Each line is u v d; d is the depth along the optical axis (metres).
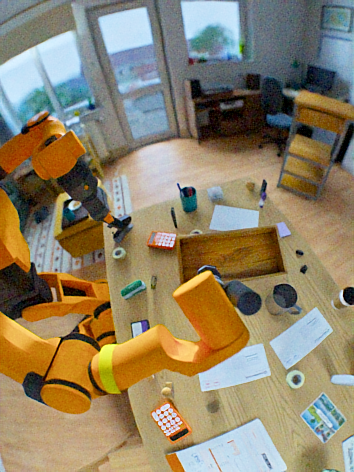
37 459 0.595
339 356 0.435
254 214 0.844
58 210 1.572
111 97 2.276
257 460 0.292
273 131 2.851
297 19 1.647
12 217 0.410
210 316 0.229
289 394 0.407
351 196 1.766
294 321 0.544
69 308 0.614
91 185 0.441
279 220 0.807
